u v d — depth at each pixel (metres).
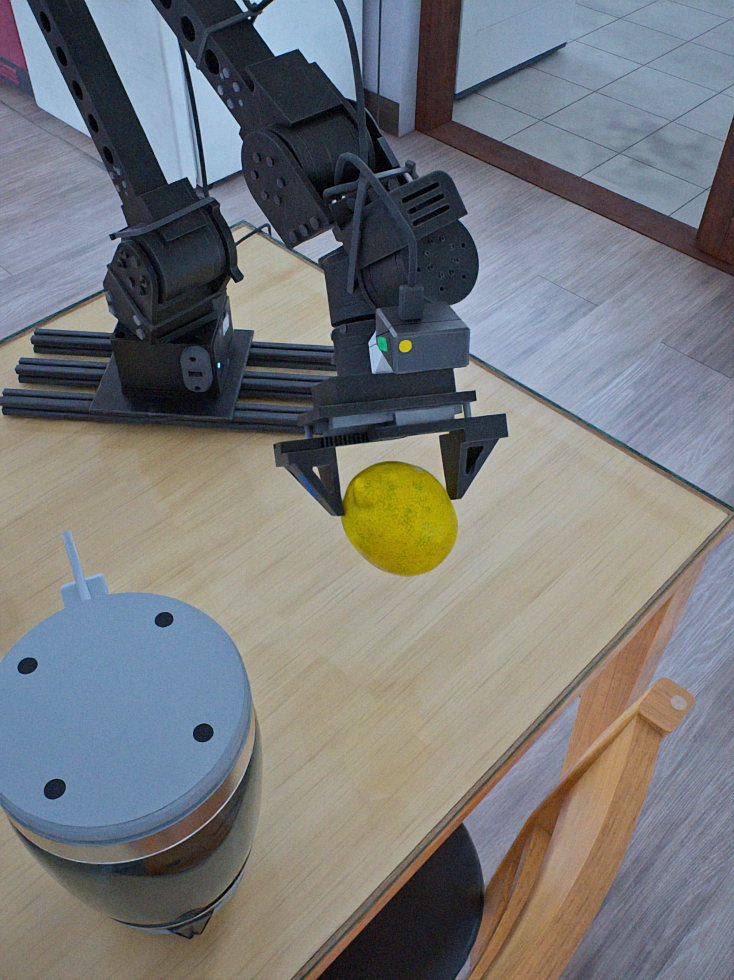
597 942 1.284
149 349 0.865
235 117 0.603
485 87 3.119
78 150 2.777
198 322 0.869
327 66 2.676
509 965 0.535
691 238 2.498
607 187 2.683
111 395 0.906
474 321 2.240
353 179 0.594
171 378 0.890
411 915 0.869
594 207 2.599
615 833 0.542
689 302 2.307
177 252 0.776
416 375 0.591
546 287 2.340
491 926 0.776
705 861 1.363
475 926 0.877
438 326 0.488
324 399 0.598
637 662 0.971
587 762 0.659
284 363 0.973
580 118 2.976
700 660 1.598
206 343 0.859
